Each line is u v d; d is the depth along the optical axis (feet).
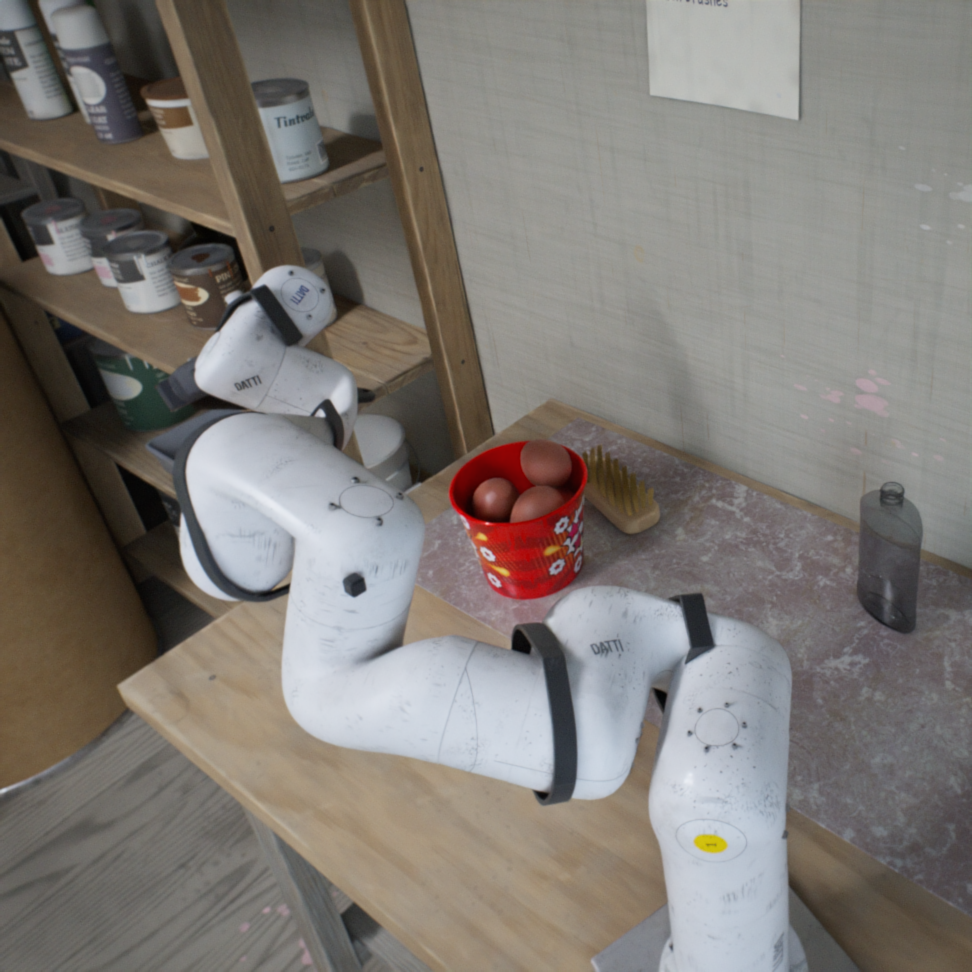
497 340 5.622
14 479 6.200
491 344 5.675
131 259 6.101
